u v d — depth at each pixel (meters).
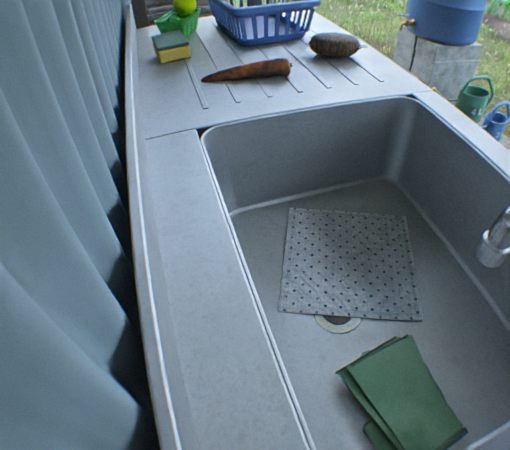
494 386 0.393
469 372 0.410
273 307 0.490
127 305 0.292
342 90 0.571
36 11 0.177
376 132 0.599
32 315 0.104
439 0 1.688
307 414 0.390
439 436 0.343
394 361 0.407
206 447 0.227
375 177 0.668
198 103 0.549
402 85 0.588
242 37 0.695
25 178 0.129
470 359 0.422
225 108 0.535
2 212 0.121
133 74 0.499
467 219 0.503
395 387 0.385
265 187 0.605
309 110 0.532
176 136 0.486
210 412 0.244
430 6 1.744
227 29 0.764
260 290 0.509
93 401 0.141
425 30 1.853
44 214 0.143
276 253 0.554
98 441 0.148
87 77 0.281
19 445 0.092
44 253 0.147
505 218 0.203
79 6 0.286
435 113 0.528
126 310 0.291
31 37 0.149
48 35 0.192
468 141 0.475
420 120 0.560
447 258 0.537
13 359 0.095
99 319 0.197
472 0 1.631
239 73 0.592
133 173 0.322
